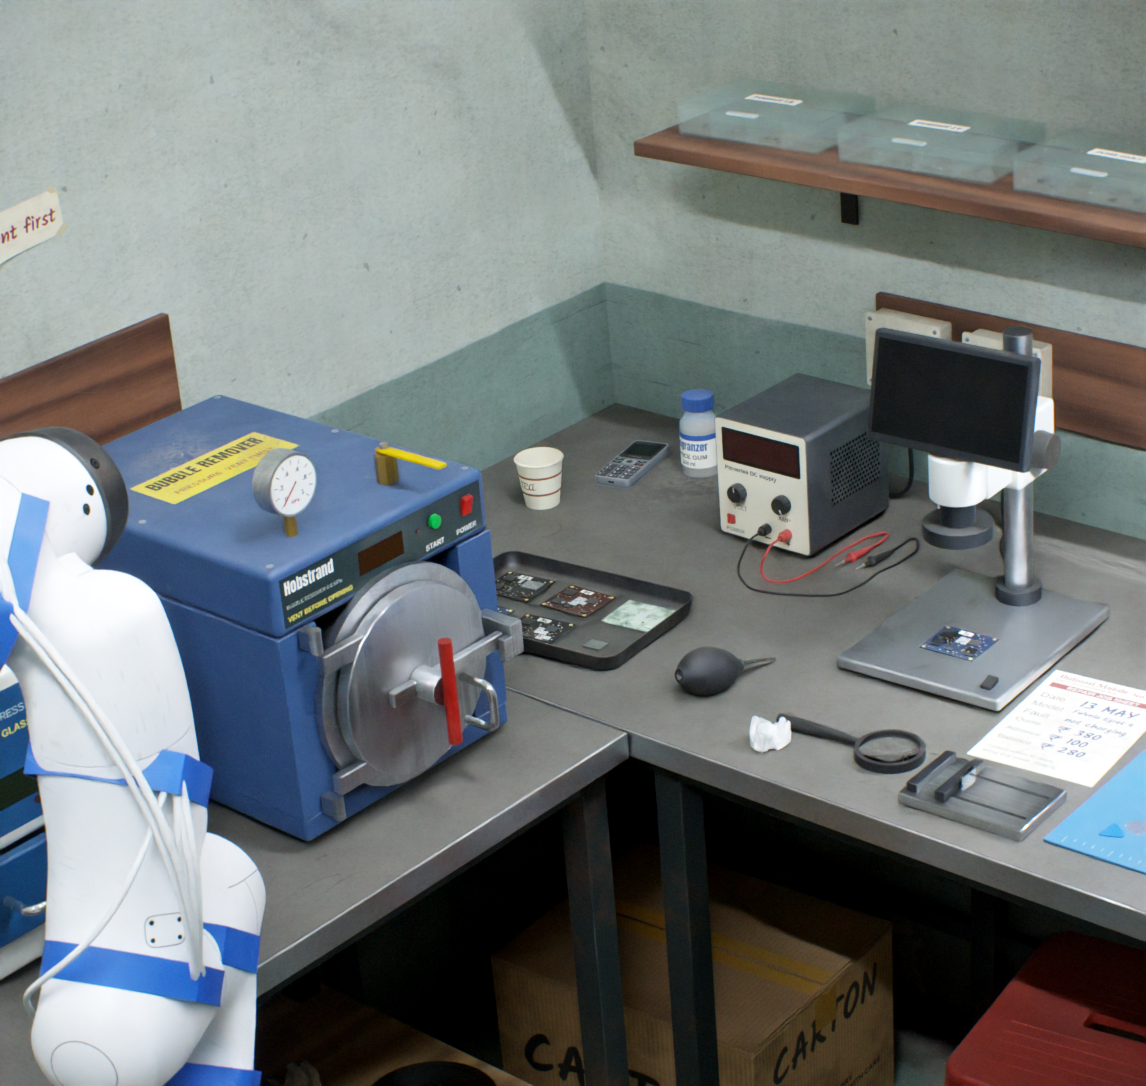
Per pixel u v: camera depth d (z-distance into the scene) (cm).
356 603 240.9
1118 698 260.6
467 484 250.3
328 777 245.0
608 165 329.4
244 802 249.7
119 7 265.8
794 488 292.4
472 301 319.0
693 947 273.6
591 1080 281.4
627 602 288.6
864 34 294.0
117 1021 165.0
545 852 357.2
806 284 314.6
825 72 300.0
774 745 256.5
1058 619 273.8
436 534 248.5
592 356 339.4
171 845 162.0
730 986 309.6
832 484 294.5
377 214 302.7
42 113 261.6
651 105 320.5
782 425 292.2
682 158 290.6
